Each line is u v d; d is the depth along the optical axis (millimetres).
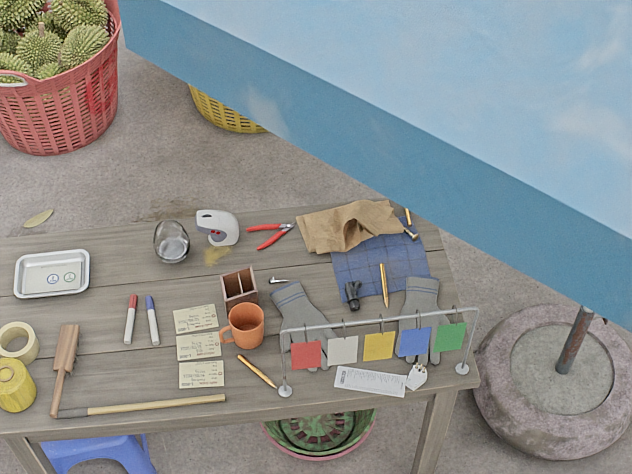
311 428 2703
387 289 2205
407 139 788
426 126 767
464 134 757
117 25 3424
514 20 802
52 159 3509
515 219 764
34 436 2077
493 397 2637
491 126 756
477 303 3045
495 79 776
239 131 3583
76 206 3346
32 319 2154
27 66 3269
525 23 798
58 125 3427
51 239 2319
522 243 778
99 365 2072
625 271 714
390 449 2699
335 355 1927
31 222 3288
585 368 2688
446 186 795
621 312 749
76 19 3368
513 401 2615
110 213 3322
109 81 3432
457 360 2074
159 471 2655
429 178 803
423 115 772
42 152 3493
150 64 3875
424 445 2365
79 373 2058
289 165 3468
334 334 2109
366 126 813
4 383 1922
